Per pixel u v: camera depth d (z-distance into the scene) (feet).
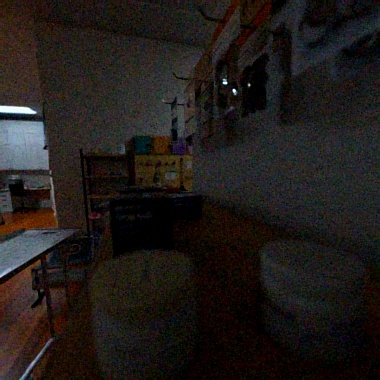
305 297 0.365
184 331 0.334
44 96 8.092
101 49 8.408
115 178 9.255
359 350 0.390
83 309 0.520
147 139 8.934
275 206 1.198
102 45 8.398
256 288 0.599
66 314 5.637
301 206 1.012
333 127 0.831
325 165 0.875
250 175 1.433
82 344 0.415
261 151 1.297
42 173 22.501
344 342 0.352
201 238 1.045
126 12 7.389
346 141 0.784
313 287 0.349
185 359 0.343
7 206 20.424
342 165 0.804
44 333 4.984
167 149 9.235
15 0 6.794
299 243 0.501
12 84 13.211
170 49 9.143
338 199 0.828
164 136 9.169
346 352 0.359
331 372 0.349
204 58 1.920
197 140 2.515
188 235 1.097
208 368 0.360
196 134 2.540
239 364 0.366
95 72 8.462
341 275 0.349
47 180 22.727
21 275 7.829
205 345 0.407
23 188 19.783
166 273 0.366
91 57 8.350
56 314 5.644
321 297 0.357
